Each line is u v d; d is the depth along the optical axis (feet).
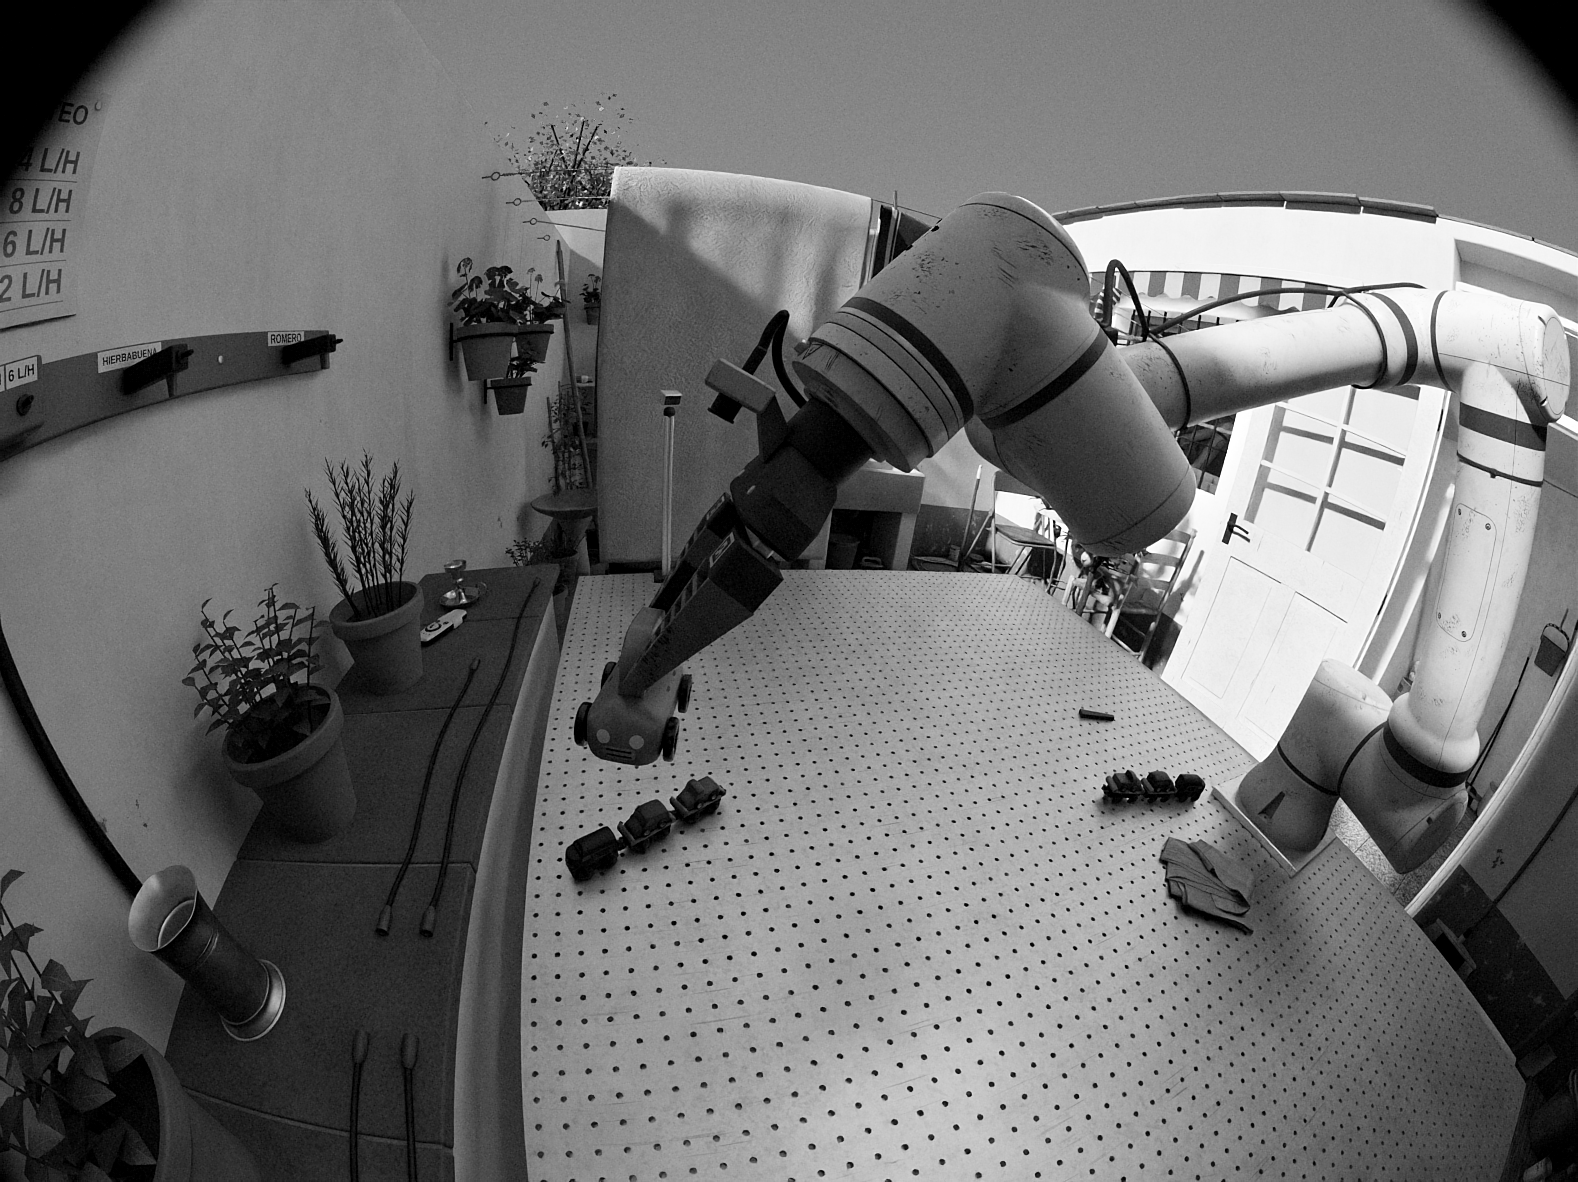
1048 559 11.453
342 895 1.215
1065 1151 1.074
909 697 3.079
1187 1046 1.329
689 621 0.864
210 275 0.654
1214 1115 1.083
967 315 0.729
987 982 1.609
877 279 0.776
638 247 3.596
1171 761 2.810
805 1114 1.186
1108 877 2.029
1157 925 1.804
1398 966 1.410
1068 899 1.923
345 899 1.208
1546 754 2.096
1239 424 6.297
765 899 1.825
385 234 1.747
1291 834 2.103
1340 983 1.423
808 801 2.278
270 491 1.418
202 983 0.598
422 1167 0.675
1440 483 4.932
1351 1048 1.140
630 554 5.211
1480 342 0.524
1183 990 1.531
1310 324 0.944
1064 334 0.747
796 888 1.883
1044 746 2.812
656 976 1.502
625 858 1.884
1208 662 7.229
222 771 1.148
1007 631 4.070
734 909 1.770
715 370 0.796
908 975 1.613
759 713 2.778
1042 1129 1.144
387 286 1.994
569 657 3.012
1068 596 8.825
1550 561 4.008
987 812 2.329
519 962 1.941
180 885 0.661
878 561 12.377
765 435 0.887
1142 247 6.964
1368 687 1.832
